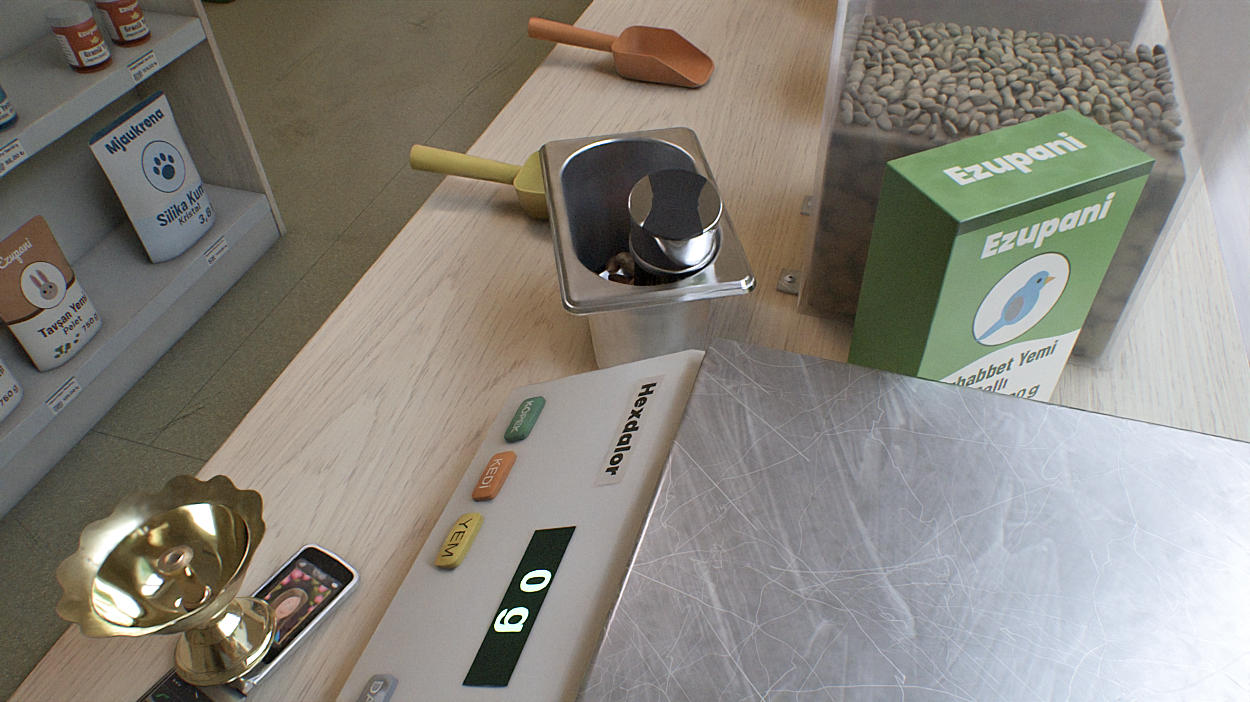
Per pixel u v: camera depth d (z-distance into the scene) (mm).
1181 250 645
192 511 423
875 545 341
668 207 475
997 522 347
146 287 1733
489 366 581
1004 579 329
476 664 350
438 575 410
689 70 865
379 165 2249
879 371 408
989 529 344
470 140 2323
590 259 633
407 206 2114
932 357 450
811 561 337
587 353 587
